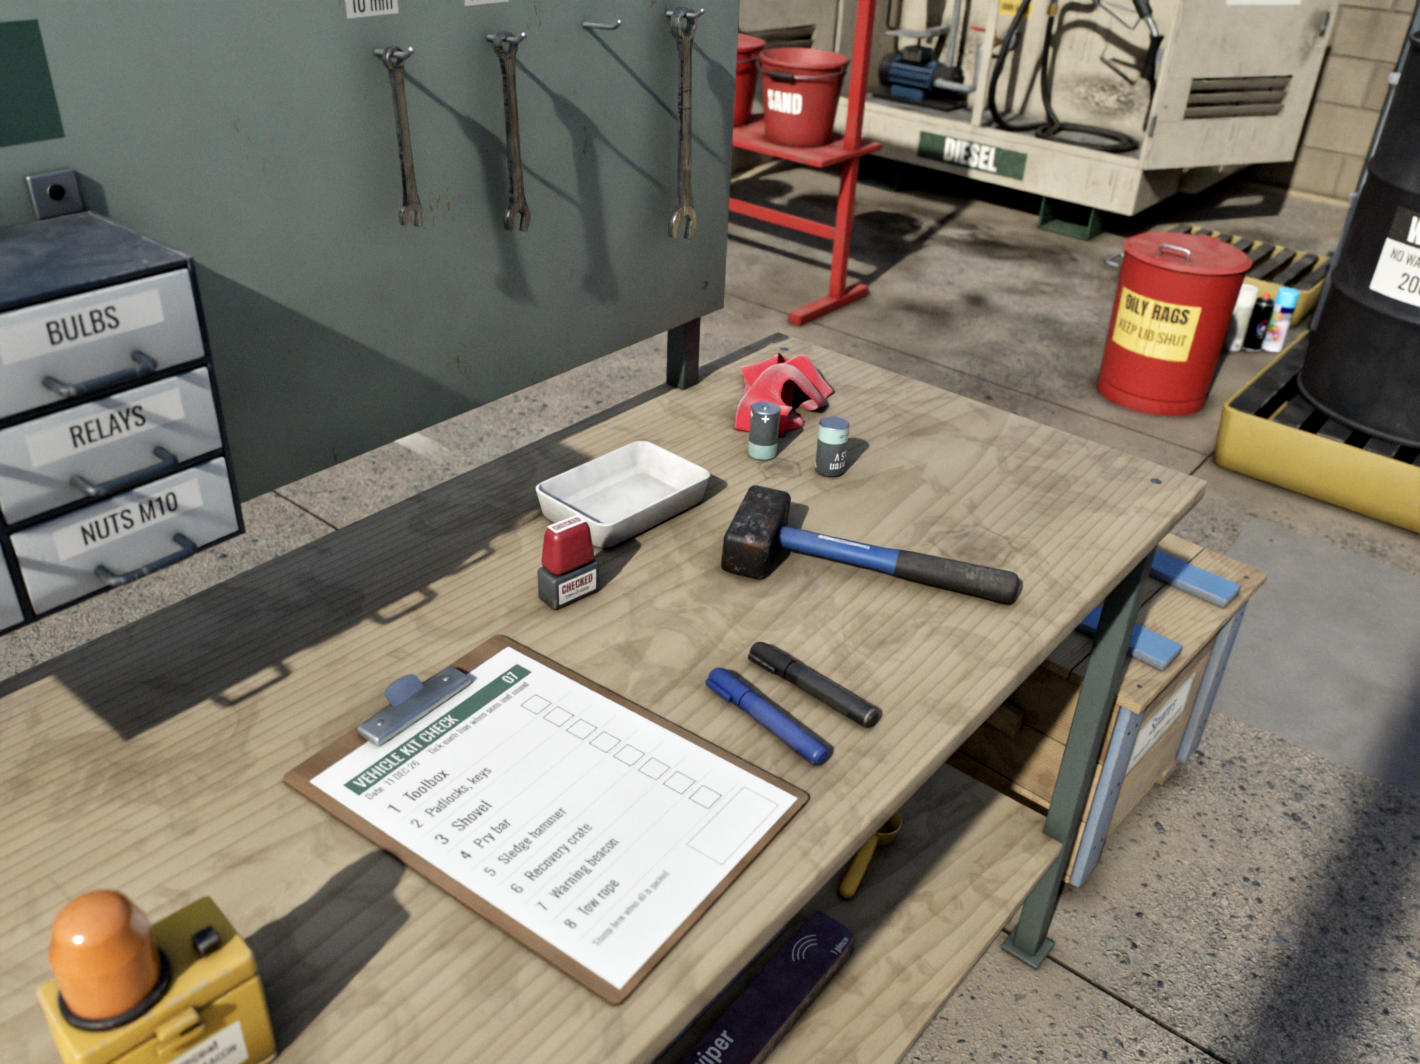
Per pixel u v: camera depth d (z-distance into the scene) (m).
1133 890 1.876
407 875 0.814
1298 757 2.164
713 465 1.335
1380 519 2.918
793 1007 1.352
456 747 0.918
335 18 0.930
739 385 1.521
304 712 0.951
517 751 0.918
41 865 0.806
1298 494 3.021
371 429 1.109
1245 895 1.878
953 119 5.048
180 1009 0.624
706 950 0.773
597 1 1.133
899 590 1.140
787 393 1.458
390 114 1.000
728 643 1.055
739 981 1.414
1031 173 4.768
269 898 0.792
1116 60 4.856
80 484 0.749
